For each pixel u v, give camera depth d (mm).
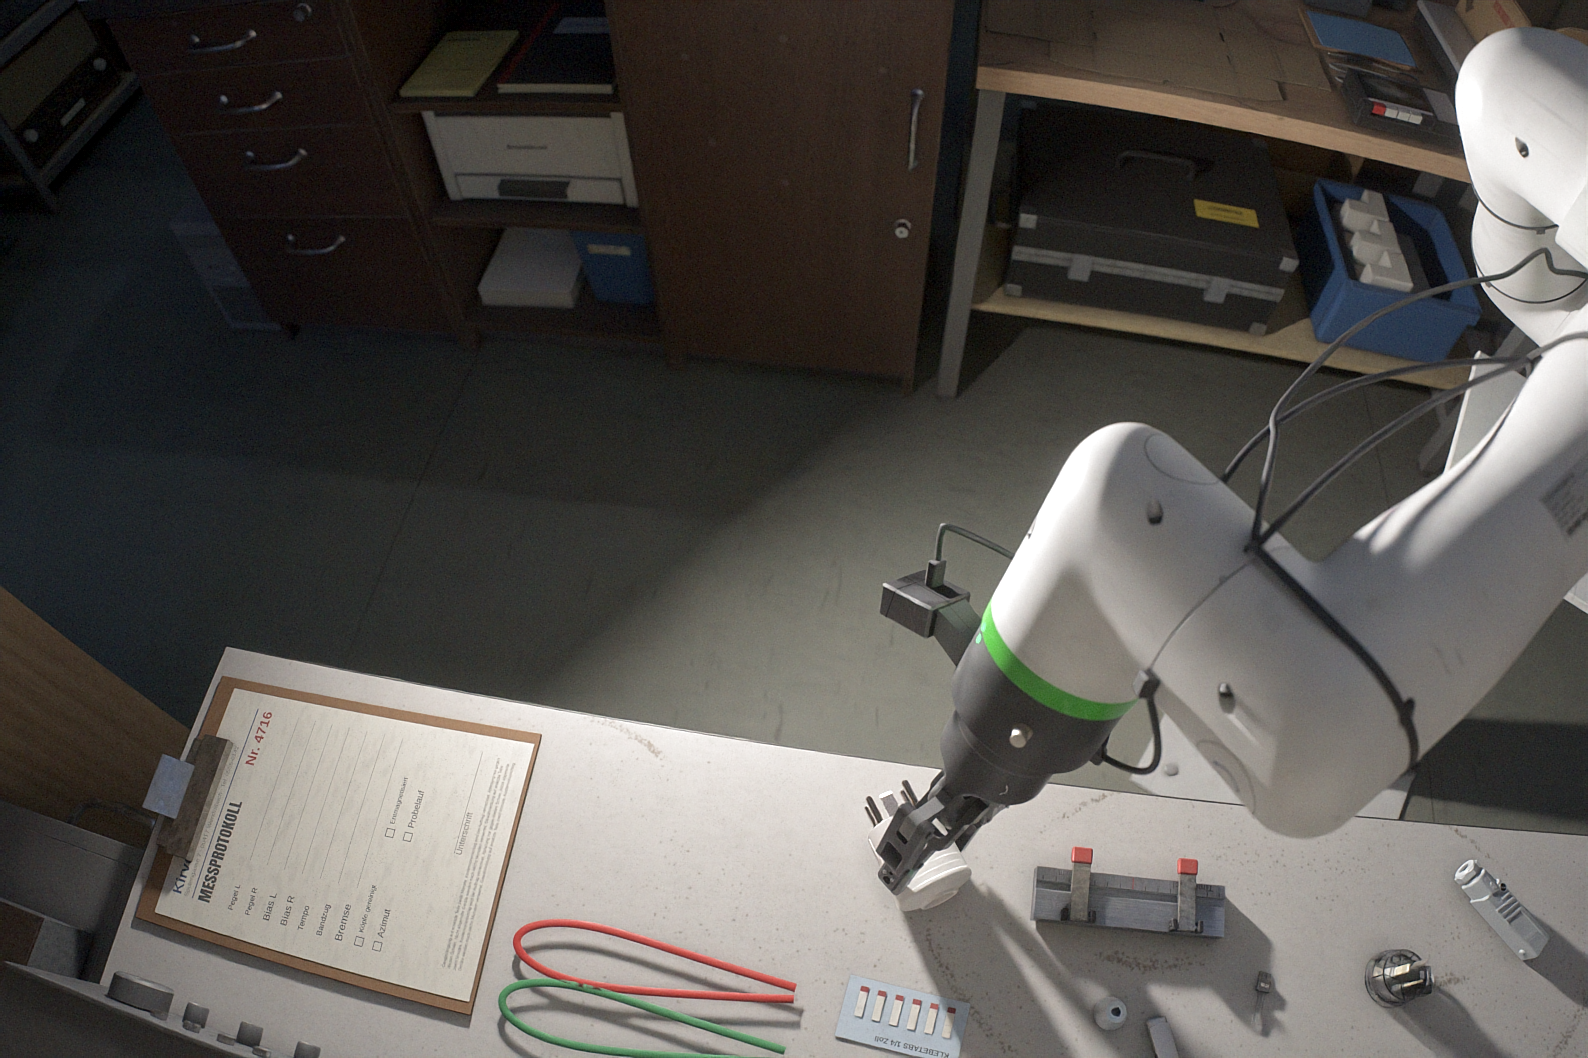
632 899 704
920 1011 658
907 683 1657
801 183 1532
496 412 1983
